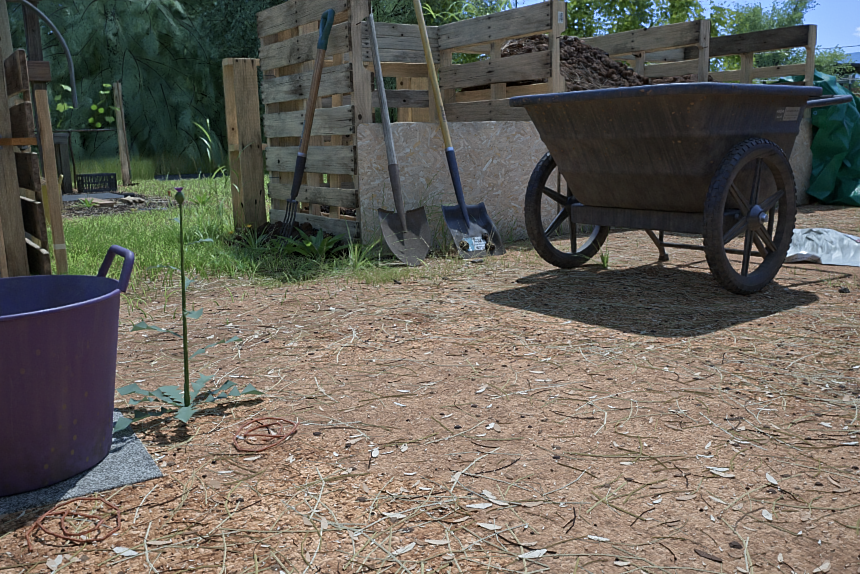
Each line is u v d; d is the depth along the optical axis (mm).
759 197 2690
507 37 4439
